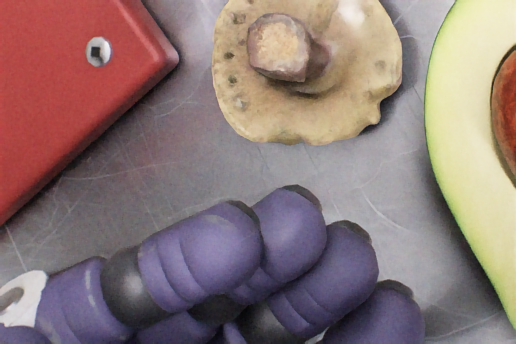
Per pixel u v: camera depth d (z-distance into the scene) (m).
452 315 0.252
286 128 0.246
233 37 0.252
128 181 0.282
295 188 0.137
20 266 0.297
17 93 0.276
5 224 0.297
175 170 0.276
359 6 0.244
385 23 0.241
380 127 0.255
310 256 0.131
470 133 0.213
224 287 0.121
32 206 0.294
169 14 0.274
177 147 0.276
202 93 0.272
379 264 0.258
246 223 0.122
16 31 0.275
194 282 0.119
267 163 0.267
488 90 0.208
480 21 0.202
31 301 0.123
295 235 0.129
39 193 0.292
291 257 0.129
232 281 0.120
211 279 0.119
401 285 0.153
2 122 0.279
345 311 0.143
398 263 0.256
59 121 0.272
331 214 0.261
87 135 0.273
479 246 0.223
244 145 0.269
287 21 0.223
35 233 0.294
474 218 0.221
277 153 0.266
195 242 0.119
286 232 0.129
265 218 0.130
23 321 0.121
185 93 0.274
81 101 0.269
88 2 0.267
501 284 0.226
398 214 0.255
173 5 0.273
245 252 0.119
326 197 0.262
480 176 0.216
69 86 0.270
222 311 0.134
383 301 0.147
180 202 0.276
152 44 0.262
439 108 0.212
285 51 0.224
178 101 0.275
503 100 0.195
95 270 0.124
